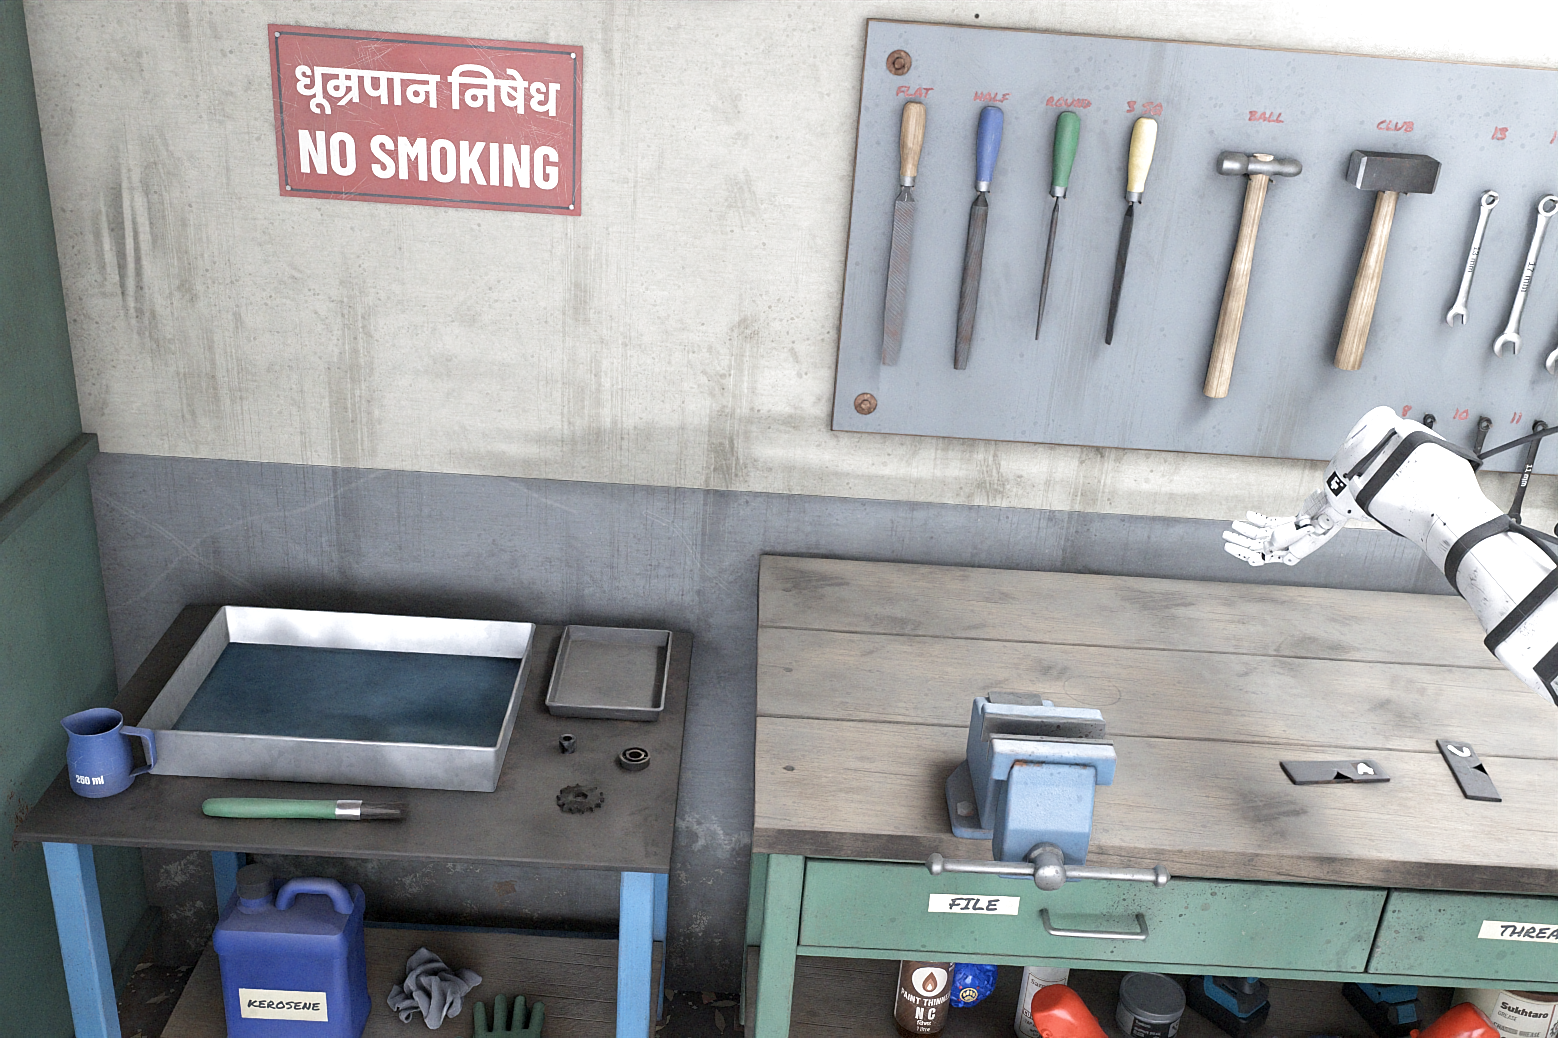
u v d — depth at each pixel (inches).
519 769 75.05
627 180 78.28
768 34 75.23
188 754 71.92
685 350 82.26
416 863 96.85
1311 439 83.97
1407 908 66.44
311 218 78.98
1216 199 78.18
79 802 70.17
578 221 79.17
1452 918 66.70
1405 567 88.34
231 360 82.27
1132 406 83.04
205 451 84.54
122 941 94.09
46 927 83.14
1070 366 82.02
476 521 86.54
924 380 82.29
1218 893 66.00
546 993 90.60
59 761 83.53
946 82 75.54
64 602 82.95
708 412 83.81
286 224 79.10
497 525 86.66
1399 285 80.23
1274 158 77.30
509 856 68.79
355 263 80.03
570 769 75.36
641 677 83.73
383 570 87.83
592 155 77.71
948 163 77.27
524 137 77.19
